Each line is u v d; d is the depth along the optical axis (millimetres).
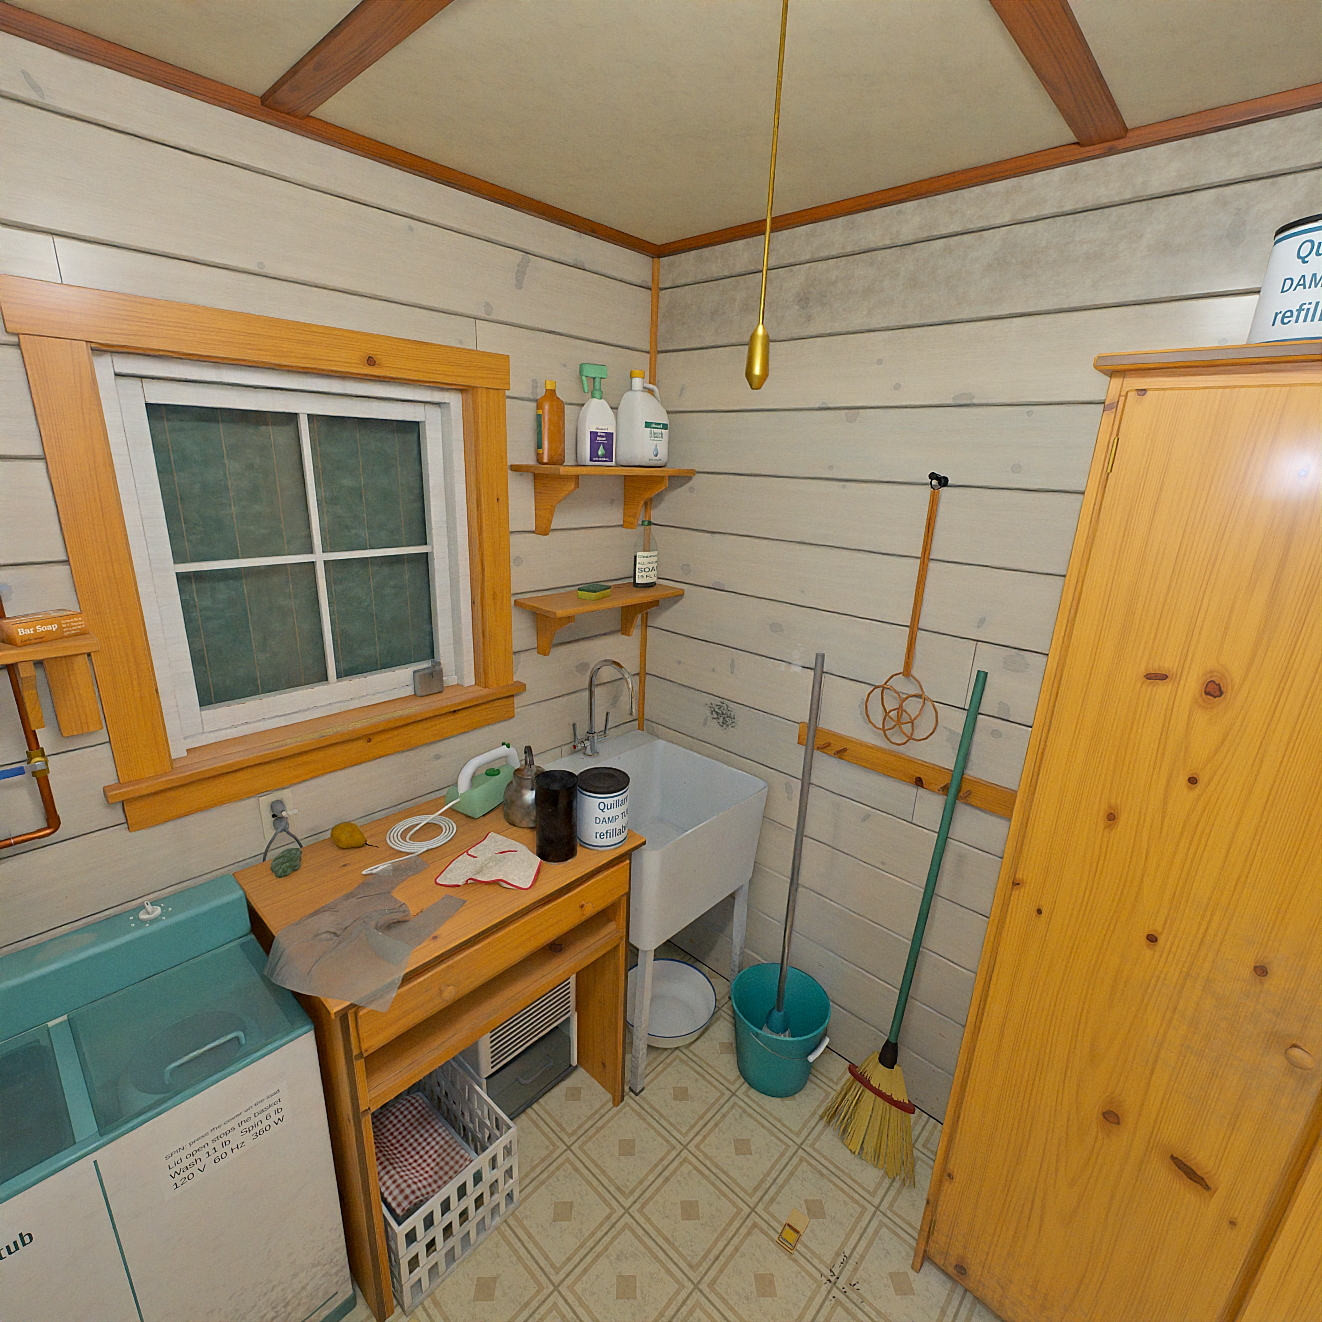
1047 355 1392
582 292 1861
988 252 1429
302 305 1371
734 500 2003
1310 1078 977
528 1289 1514
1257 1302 1080
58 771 1254
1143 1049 1123
